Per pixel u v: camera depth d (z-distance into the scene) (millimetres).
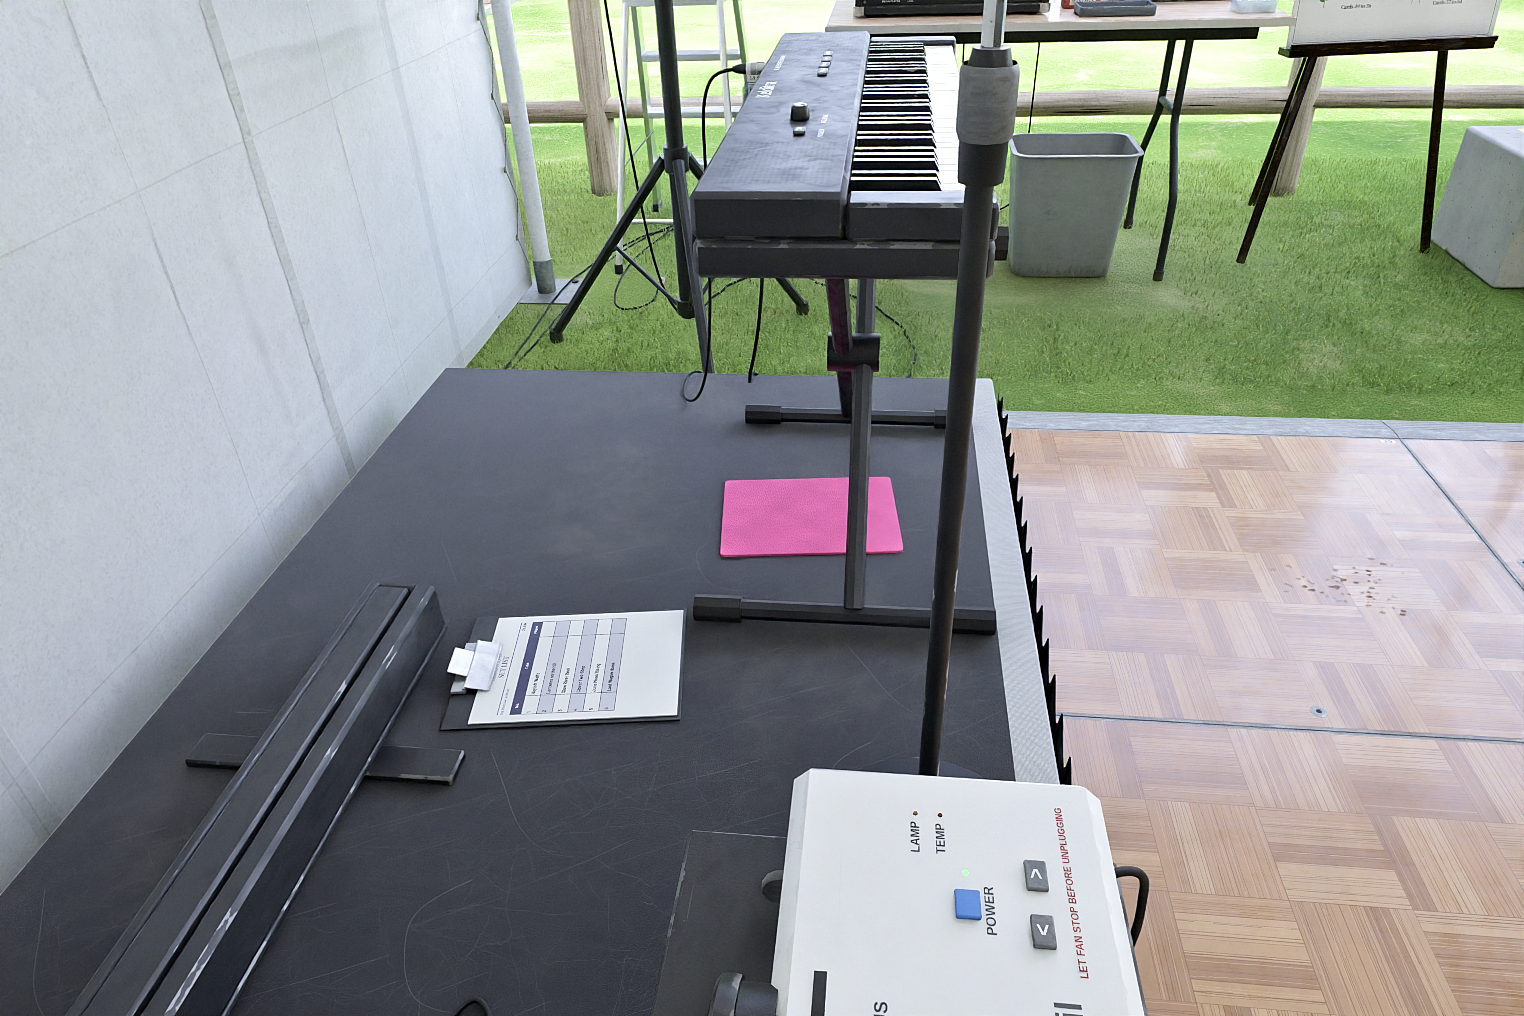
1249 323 2732
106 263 1415
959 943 611
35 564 1319
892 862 661
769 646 1440
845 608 1452
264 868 1042
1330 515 1984
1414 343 2637
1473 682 1592
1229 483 2092
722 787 1229
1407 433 2236
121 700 1478
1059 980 590
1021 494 2084
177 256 1561
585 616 1501
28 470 1302
